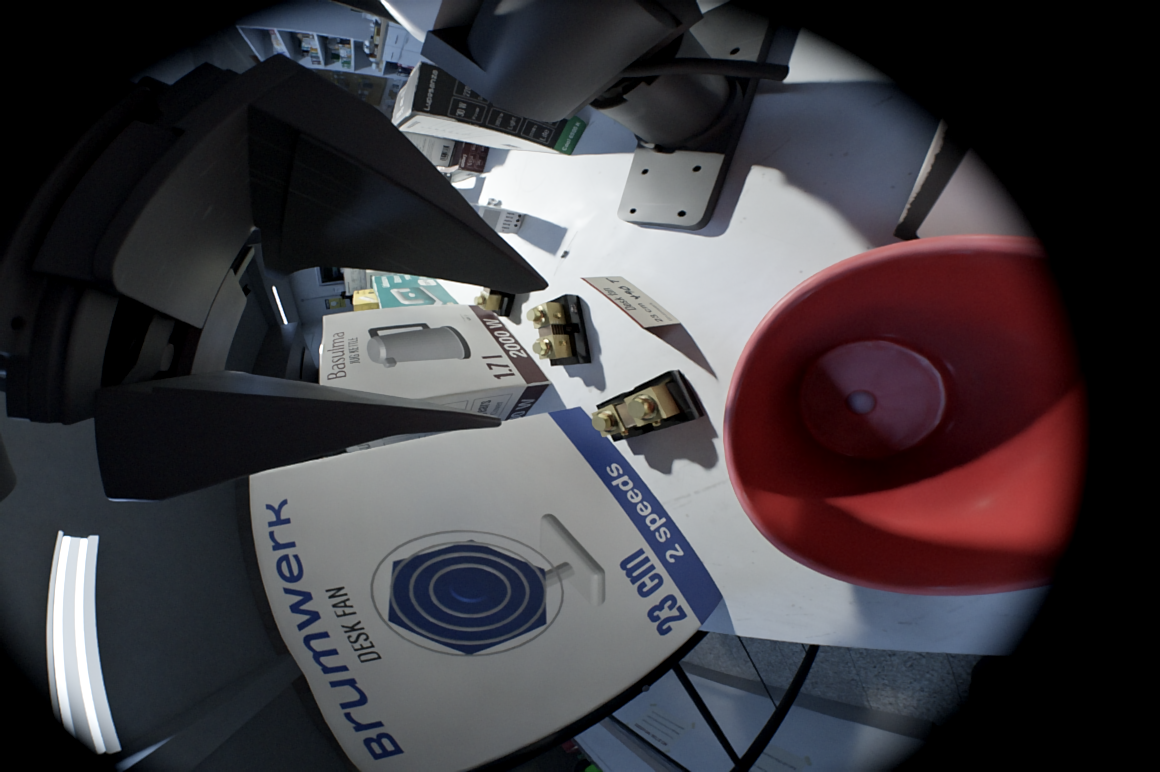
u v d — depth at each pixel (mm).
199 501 1251
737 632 120
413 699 67
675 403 155
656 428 173
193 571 849
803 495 59
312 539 123
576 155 119
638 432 189
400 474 171
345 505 145
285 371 2968
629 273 157
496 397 280
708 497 157
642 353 179
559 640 109
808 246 54
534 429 227
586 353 225
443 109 64
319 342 5553
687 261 115
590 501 187
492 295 291
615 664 97
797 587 87
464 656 94
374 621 99
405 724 53
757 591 113
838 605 58
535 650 103
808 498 58
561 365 248
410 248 50
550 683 86
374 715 54
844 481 57
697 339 136
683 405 150
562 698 78
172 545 795
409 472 174
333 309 6012
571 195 154
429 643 96
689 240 105
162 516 819
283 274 70
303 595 97
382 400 52
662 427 168
